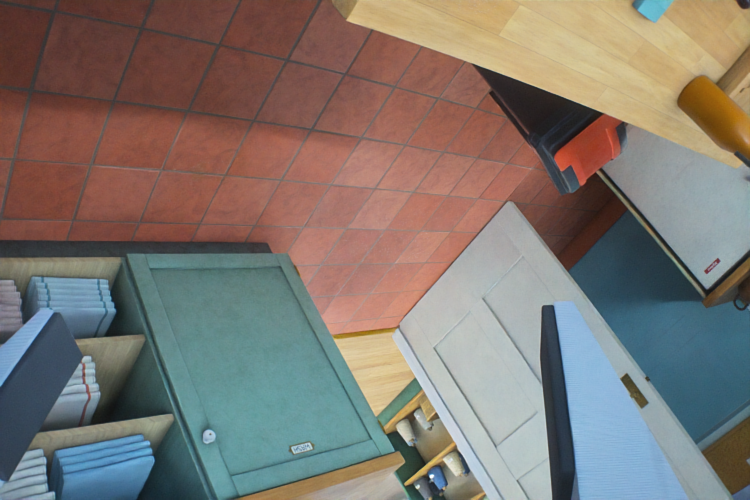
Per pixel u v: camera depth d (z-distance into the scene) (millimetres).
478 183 2607
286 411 1652
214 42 1466
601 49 764
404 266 2843
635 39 784
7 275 1512
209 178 1814
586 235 3570
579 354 89
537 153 1727
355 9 534
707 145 1216
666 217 2649
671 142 2629
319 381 1795
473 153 2414
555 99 1698
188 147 1681
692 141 1156
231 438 1497
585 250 3574
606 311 3481
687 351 3130
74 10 1213
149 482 1600
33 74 1272
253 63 1575
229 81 1580
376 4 540
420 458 4419
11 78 1248
